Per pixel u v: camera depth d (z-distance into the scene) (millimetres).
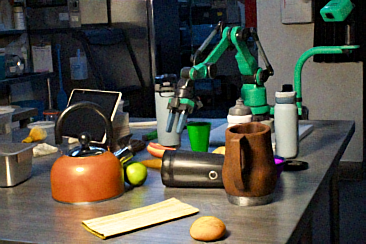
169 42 6599
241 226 1258
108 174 1484
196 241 1186
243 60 2068
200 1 8994
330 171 1735
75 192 1464
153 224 1284
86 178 1460
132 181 1585
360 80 4498
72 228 1300
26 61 5321
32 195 1574
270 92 4767
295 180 1586
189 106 1774
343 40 4433
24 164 1699
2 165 1637
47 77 5241
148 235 1234
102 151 1527
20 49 5766
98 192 1471
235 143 1327
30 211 1437
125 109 6012
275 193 1479
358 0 4363
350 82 4527
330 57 4499
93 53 5631
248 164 1366
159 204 1403
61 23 5681
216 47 1968
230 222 1286
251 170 1365
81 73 5600
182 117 1768
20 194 1589
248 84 2132
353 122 2374
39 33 5790
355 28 4344
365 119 6012
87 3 5947
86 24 5929
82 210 1424
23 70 5340
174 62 6742
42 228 1311
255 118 2133
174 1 6720
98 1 6151
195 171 1524
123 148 1570
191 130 1888
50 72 5302
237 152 1330
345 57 4433
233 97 9835
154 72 6294
